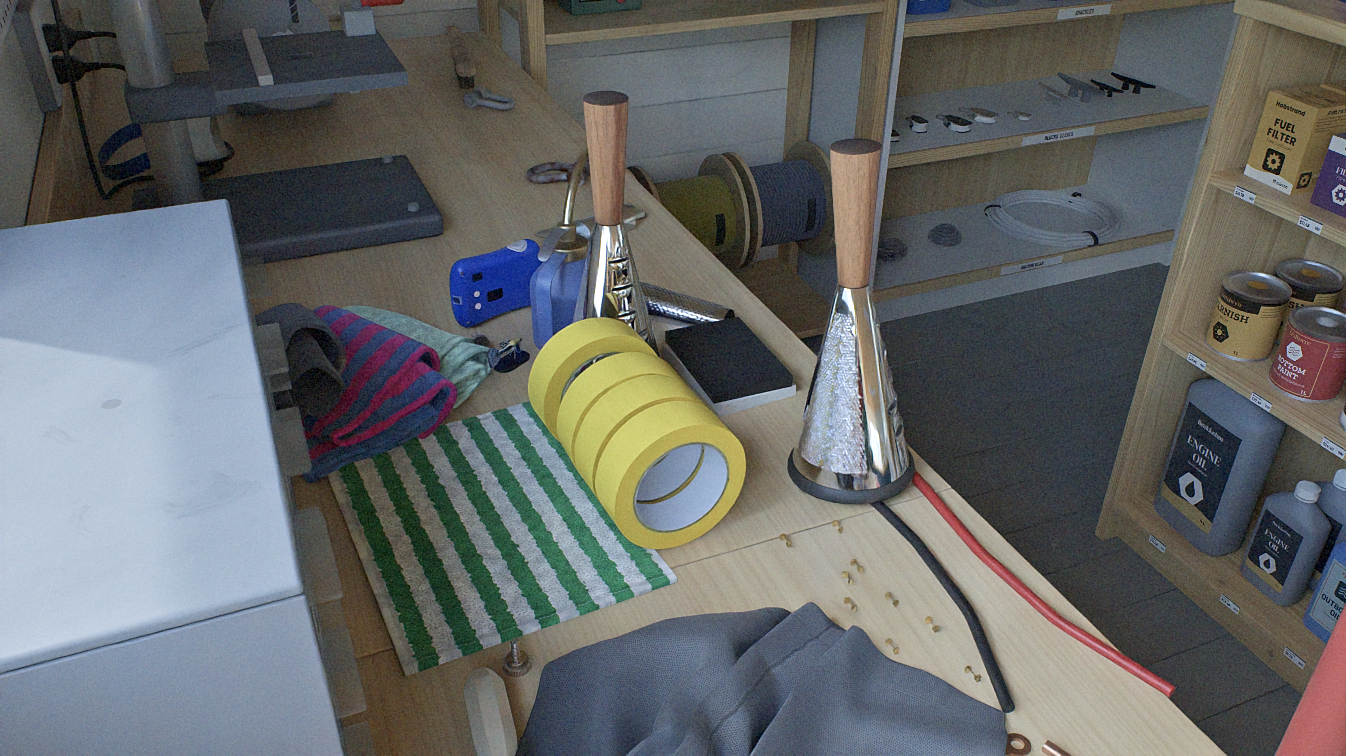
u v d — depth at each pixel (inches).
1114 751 26.65
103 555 18.29
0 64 44.99
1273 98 66.91
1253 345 73.02
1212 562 79.27
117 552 18.36
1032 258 120.11
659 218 53.28
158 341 24.27
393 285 46.90
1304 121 65.22
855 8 94.17
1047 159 133.95
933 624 30.21
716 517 33.01
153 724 18.05
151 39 45.14
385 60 48.24
